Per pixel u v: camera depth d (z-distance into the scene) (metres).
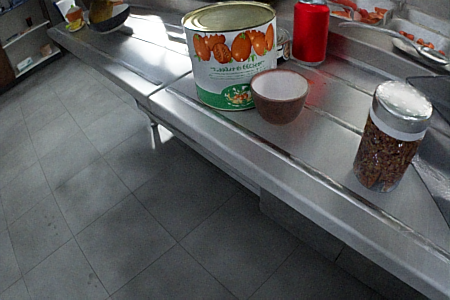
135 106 1.953
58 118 1.991
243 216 1.238
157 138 1.675
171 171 1.474
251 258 1.087
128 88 0.519
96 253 1.145
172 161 1.526
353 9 0.533
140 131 1.741
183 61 0.549
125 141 1.688
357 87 0.428
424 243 0.225
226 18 0.365
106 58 0.623
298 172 0.319
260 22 0.336
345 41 0.475
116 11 0.821
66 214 1.314
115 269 1.085
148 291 1.009
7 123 2.089
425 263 0.212
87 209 1.332
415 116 0.205
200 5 0.715
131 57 0.601
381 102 0.225
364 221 0.261
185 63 0.541
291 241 1.121
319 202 0.287
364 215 0.266
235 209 1.270
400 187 0.283
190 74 0.506
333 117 0.379
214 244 1.151
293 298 0.940
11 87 2.684
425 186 0.277
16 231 1.235
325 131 0.364
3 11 2.164
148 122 1.799
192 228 1.217
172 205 1.317
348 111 0.389
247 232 1.178
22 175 1.561
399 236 0.241
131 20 0.835
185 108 0.430
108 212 1.312
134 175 1.477
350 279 0.954
